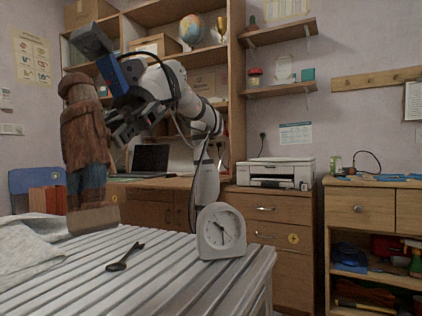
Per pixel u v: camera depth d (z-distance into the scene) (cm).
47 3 227.2
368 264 138.7
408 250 140.6
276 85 164.9
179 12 198.7
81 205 28.8
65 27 229.8
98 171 30.0
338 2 163.2
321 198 172.6
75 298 36.8
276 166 144.6
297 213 135.0
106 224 28.4
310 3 170.2
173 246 55.0
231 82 163.8
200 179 87.2
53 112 230.1
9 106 197.6
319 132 171.2
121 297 36.5
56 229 64.7
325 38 167.2
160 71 53.3
